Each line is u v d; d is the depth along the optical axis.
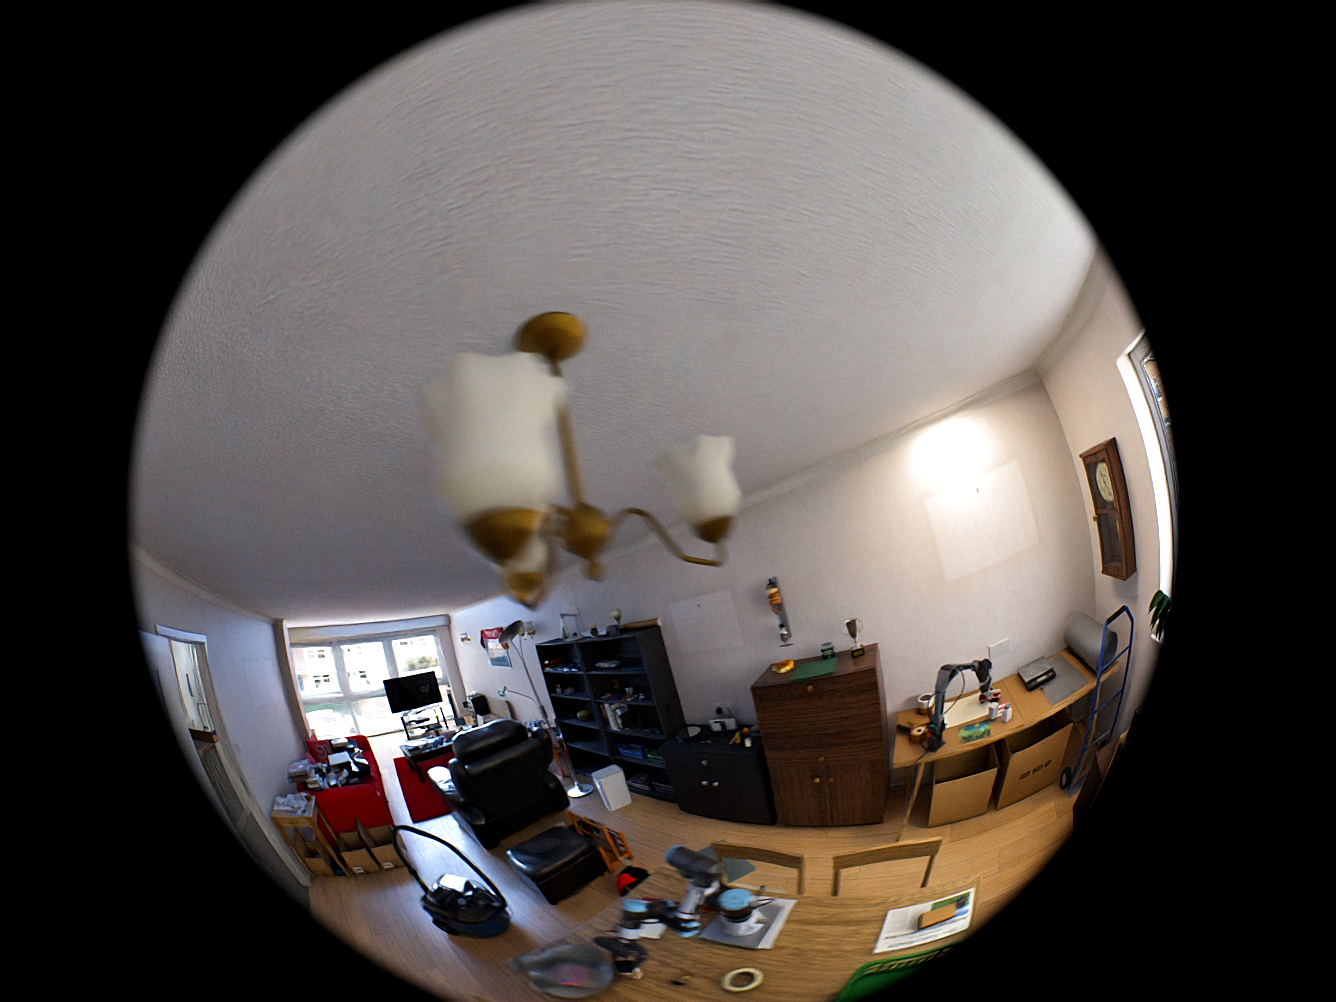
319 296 0.207
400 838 1.198
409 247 0.234
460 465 0.196
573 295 0.424
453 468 0.197
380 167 0.106
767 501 2.095
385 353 0.374
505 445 0.207
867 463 1.679
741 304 0.517
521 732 2.211
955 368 0.852
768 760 1.589
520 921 0.734
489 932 0.516
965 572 1.270
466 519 0.207
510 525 0.211
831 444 1.506
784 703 1.575
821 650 1.712
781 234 0.360
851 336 0.649
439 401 0.207
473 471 0.196
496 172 0.192
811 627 1.875
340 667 4.139
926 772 1.184
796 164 0.228
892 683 1.494
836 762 1.325
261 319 0.152
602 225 0.314
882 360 0.774
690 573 2.463
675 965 0.264
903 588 1.521
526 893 1.037
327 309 0.235
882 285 0.466
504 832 1.685
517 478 0.212
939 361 0.796
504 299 0.387
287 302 0.171
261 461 0.375
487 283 0.347
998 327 0.552
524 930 0.654
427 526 1.153
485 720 4.445
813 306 0.537
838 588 1.782
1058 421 0.772
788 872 1.002
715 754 1.818
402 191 0.155
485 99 0.089
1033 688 0.674
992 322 0.533
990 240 0.238
